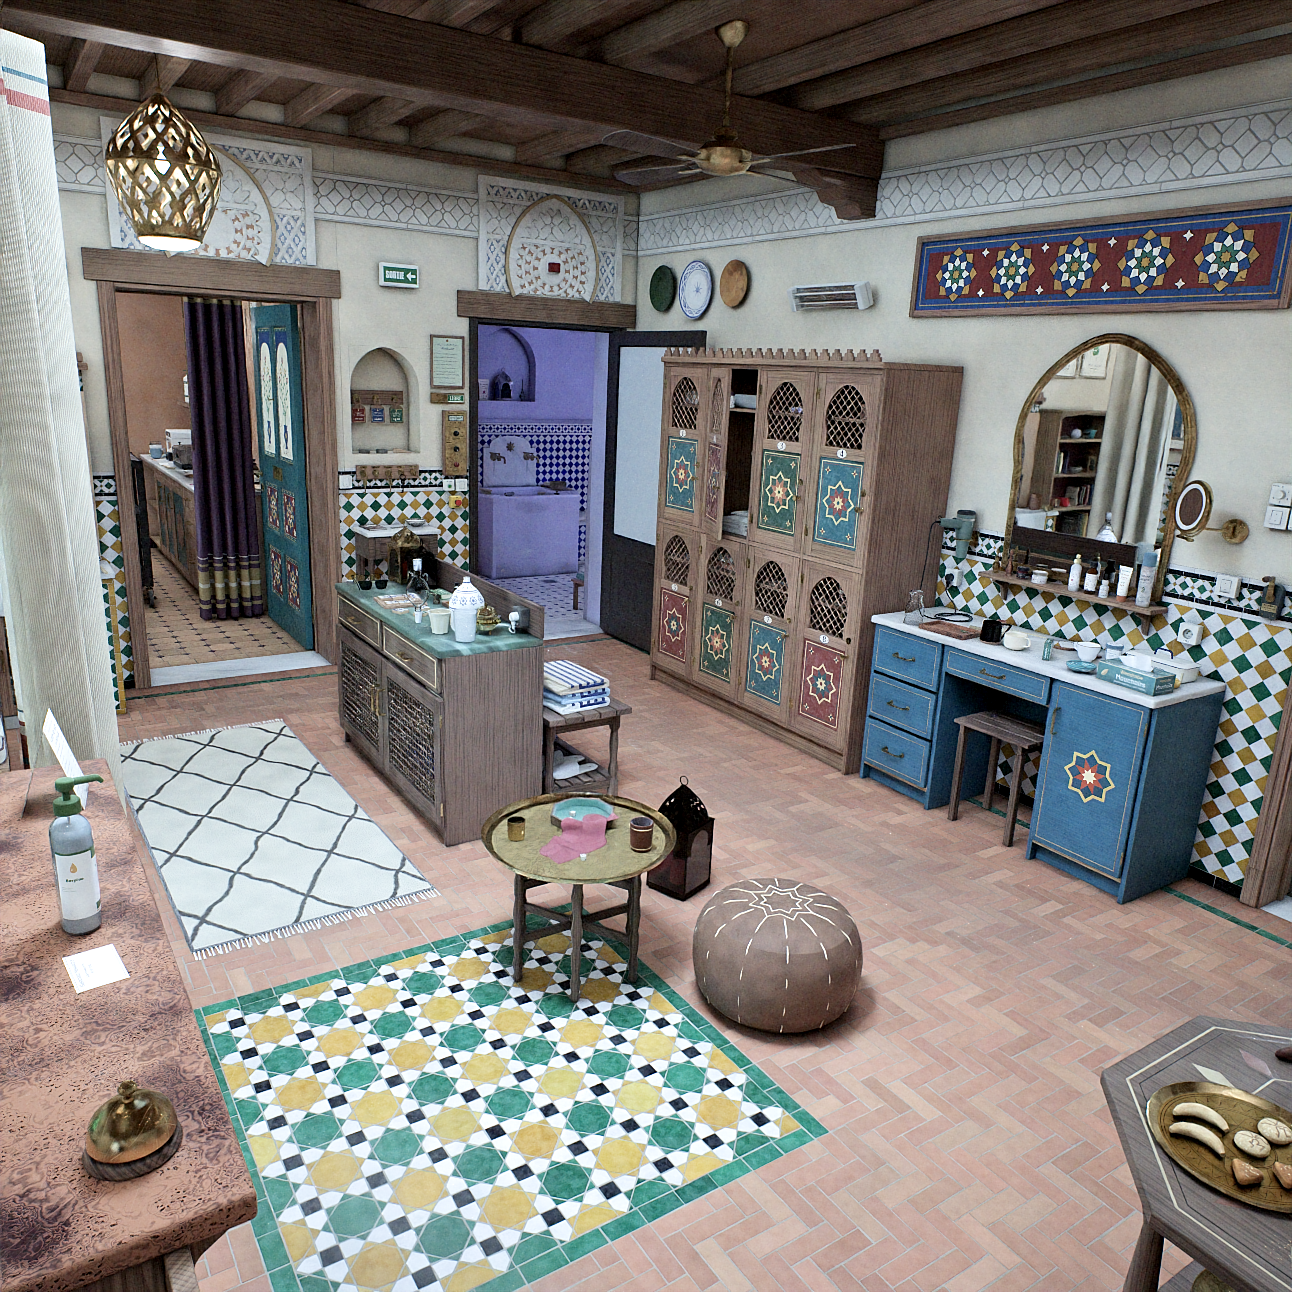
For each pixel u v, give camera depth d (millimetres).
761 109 4376
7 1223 840
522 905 3019
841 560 4658
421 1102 2565
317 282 5576
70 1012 1109
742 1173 2383
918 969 3243
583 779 4303
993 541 4538
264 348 6528
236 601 7068
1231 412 3619
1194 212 3628
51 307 2057
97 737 2302
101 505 5277
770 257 5563
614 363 6677
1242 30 3291
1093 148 3930
